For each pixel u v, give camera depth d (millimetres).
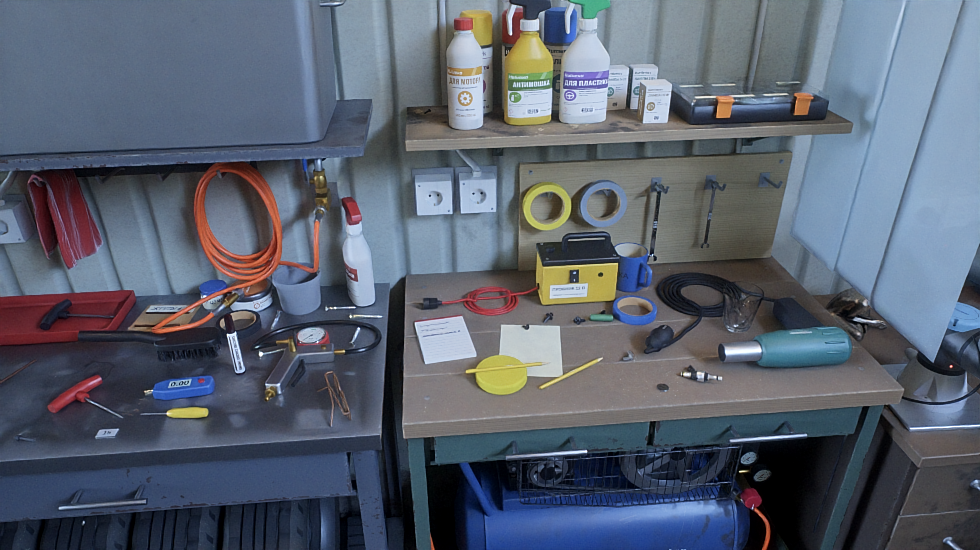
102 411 1274
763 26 1472
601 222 1592
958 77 1561
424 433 1219
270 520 1415
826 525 1653
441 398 1264
